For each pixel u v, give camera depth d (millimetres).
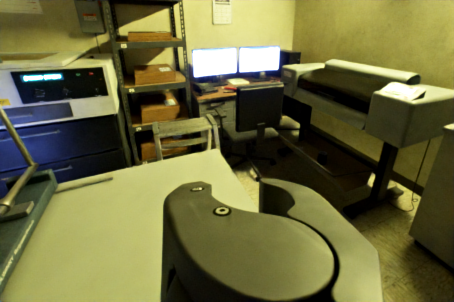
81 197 723
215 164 894
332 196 1950
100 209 676
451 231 1291
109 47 2356
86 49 2281
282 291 56
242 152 2622
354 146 2517
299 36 3104
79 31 2211
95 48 2309
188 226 84
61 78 1584
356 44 2306
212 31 2744
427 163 1870
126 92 2007
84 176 1894
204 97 2229
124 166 2007
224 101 2314
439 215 1330
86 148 1827
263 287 57
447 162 1252
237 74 3076
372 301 54
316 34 2803
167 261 89
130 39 1918
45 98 1586
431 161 1841
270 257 68
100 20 2145
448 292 1280
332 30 2563
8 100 1515
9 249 512
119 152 1948
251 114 1854
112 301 457
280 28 3115
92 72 1645
